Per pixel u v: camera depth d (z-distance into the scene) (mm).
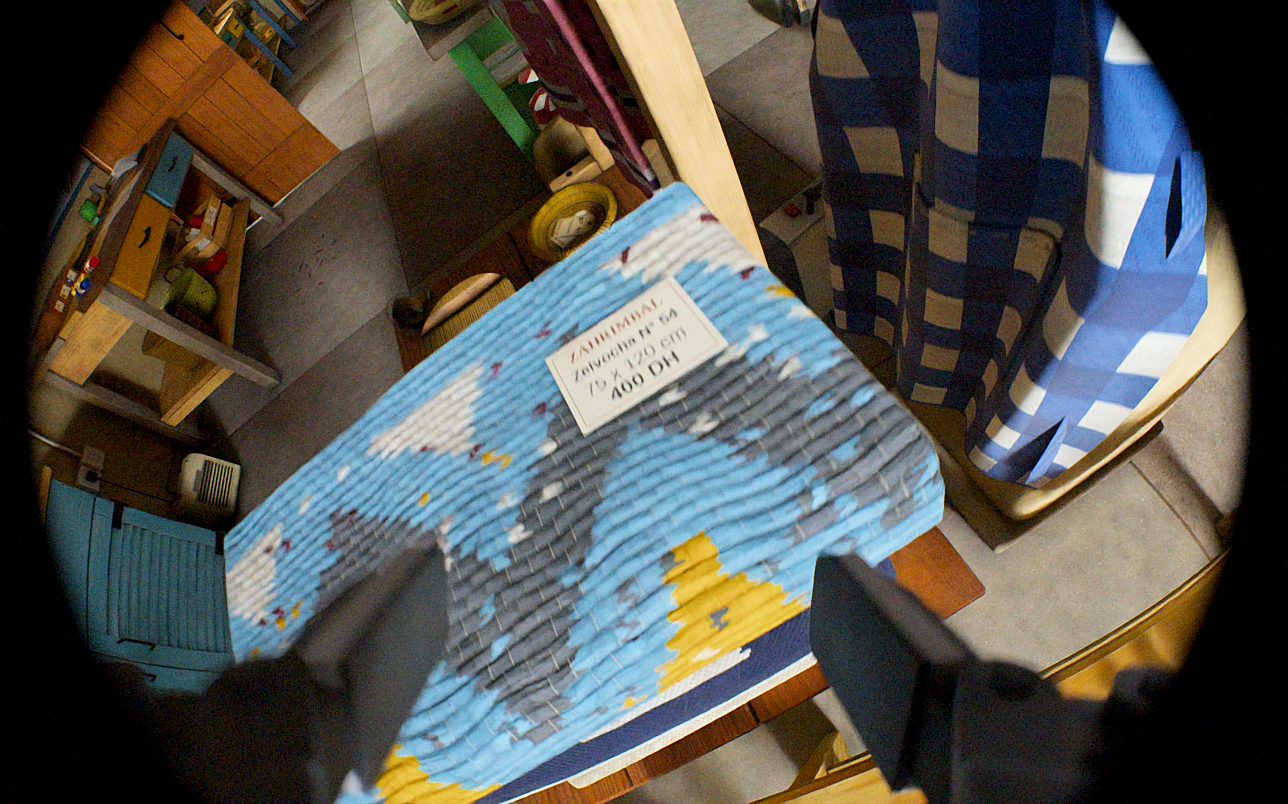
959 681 57
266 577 298
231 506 1836
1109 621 780
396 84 3082
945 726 58
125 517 1350
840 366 217
